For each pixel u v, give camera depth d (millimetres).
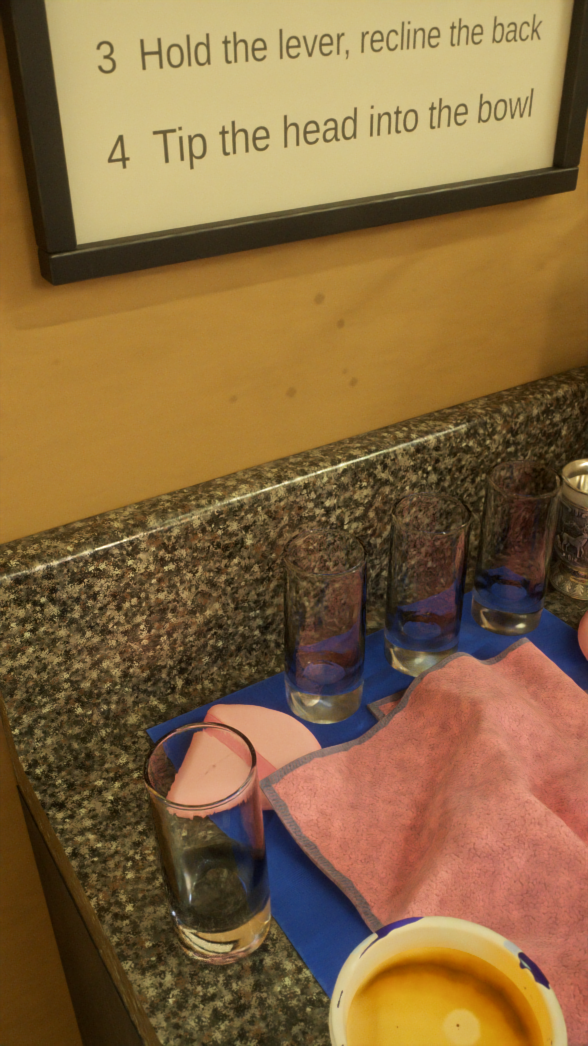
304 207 388
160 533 406
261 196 376
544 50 419
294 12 348
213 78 343
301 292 416
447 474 491
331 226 392
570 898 327
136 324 379
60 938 498
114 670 428
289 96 362
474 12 390
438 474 488
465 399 506
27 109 306
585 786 367
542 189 447
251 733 412
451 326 475
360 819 381
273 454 450
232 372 415
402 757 412
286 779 386
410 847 372
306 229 386
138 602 417
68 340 366
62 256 335
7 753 446
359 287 432
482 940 274
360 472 456
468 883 340
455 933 277
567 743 411
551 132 443
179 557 418
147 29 322
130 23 318
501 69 411
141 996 324
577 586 515
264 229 375
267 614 466
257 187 373
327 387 449
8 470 378
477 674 433
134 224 352
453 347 483
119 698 438
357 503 464
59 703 419
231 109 352
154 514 409
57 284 339
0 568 376
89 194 338
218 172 361
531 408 505
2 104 314
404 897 347
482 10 392
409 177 411
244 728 415
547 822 335
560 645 482
